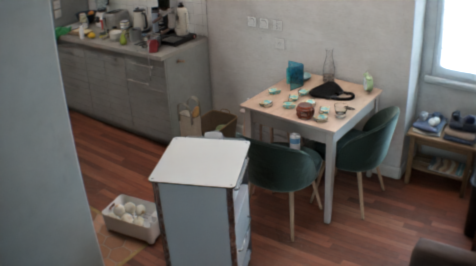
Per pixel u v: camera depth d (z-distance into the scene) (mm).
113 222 3252
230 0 4154
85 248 2127
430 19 3578
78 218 2065
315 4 3733
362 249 3119
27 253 1829
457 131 3445
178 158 2545
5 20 1579
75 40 4541
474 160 3695
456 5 3374
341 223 3383
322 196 3692
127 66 4286
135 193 3755
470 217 3074
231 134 4457
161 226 2474
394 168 3850
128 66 4278
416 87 3761
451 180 3805
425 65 3731
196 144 2680
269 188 3111
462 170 3641
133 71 4263
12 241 1754
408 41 3430
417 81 3752
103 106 4707
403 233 3244
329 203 3304
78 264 2101
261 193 3749
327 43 3799
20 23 1639
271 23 4013
